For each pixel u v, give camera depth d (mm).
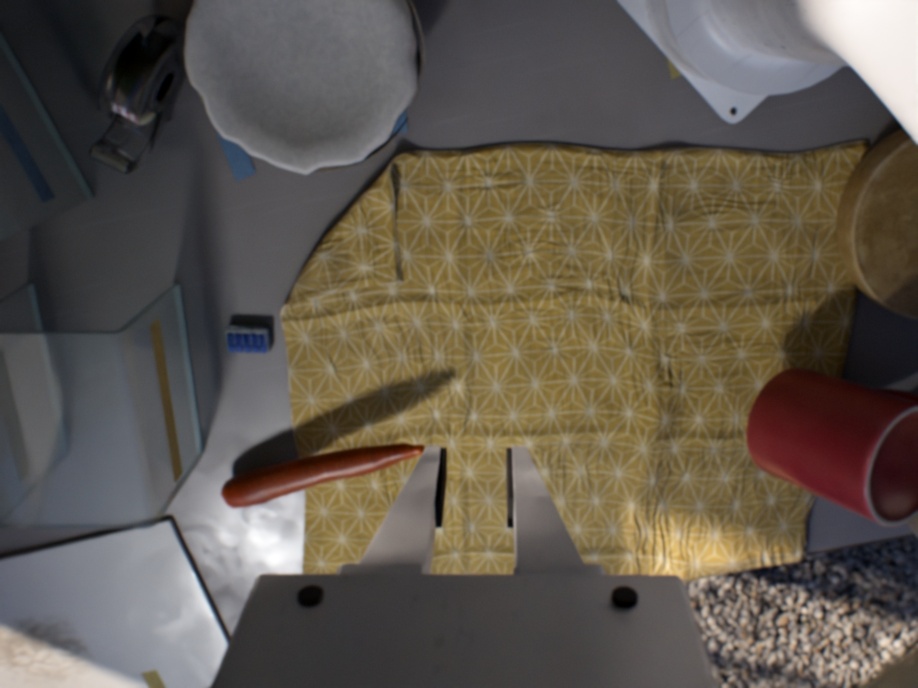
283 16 445
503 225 577
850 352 609
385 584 195
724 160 559
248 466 648
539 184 566
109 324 607
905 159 531
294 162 458
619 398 623
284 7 443
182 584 683
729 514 658
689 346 607
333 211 575
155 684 721
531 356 612
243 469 649
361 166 564
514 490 255
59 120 555
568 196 569
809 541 668
